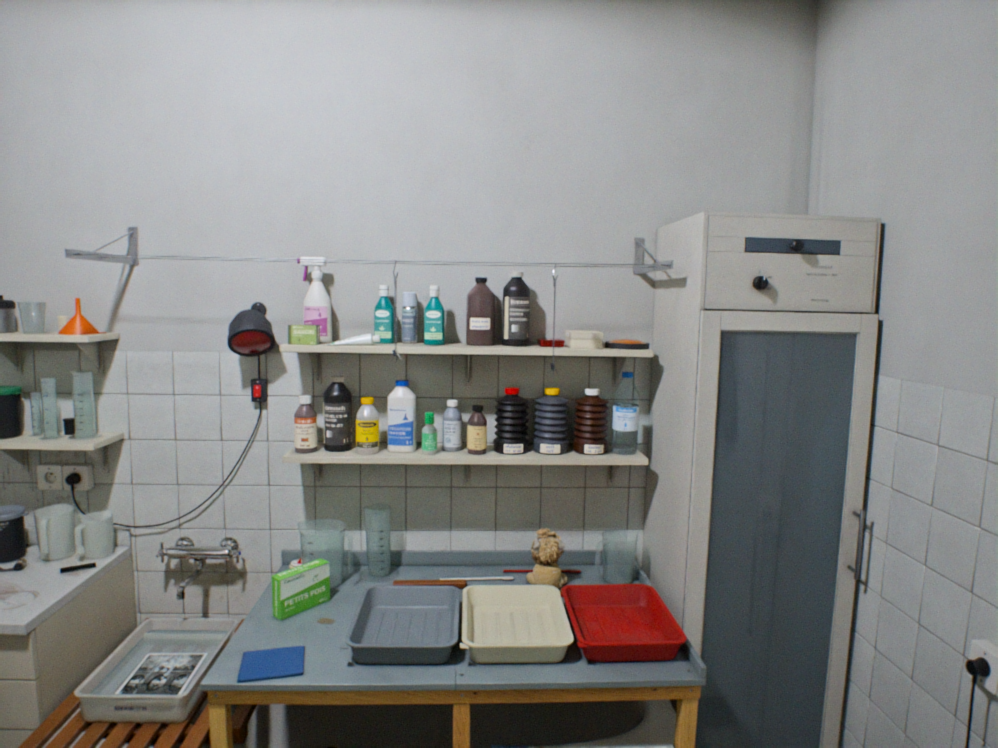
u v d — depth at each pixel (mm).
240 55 1990
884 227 1734
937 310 1531
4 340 1871
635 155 2087
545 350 1948
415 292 2042
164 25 1968
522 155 2069
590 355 1957
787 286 1720
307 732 2143
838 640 1823
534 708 2175
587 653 1603
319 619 1795
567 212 2096
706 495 1754
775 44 2071
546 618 1823
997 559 1336
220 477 2132
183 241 2043
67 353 2062
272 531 2161
